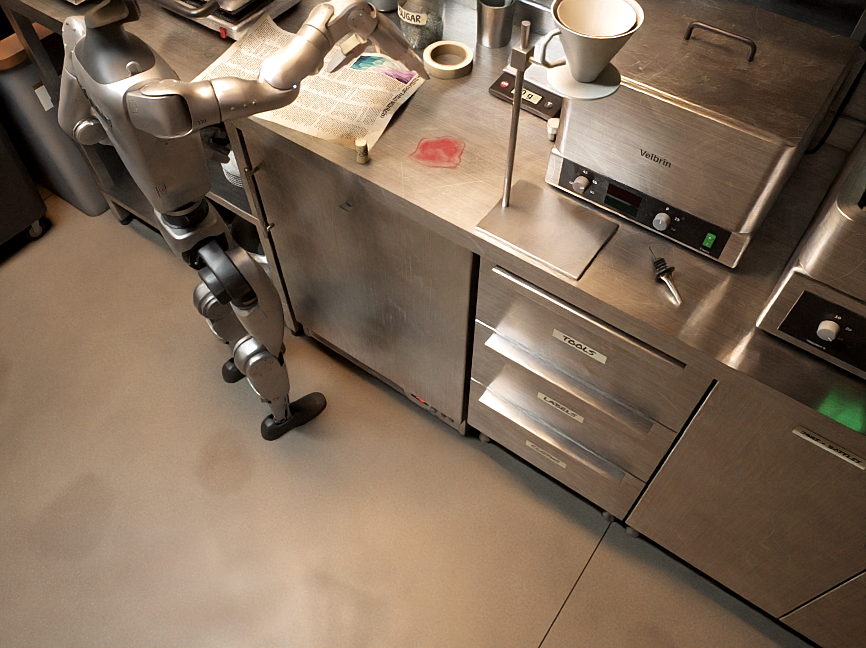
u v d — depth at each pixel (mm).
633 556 1750
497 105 1381
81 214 2462
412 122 1352
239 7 1452
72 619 1670
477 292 1353
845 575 1260
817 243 898
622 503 1593
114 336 2154
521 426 1558
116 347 2130
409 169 1274
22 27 1814
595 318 1147
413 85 1417
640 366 1201
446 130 1338
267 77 1099
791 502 1208
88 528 1800
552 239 1160
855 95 1230
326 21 1140
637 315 1077
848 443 984
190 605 1687
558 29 851
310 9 1589
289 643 1636
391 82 1408
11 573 1734
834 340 974
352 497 1845
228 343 1916
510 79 1395
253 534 1788
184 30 1543
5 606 1688
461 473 1882
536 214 1194
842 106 1193
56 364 2095
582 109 1079
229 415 1990
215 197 1784
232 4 1426
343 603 1688
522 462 1900
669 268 1090
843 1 1142
